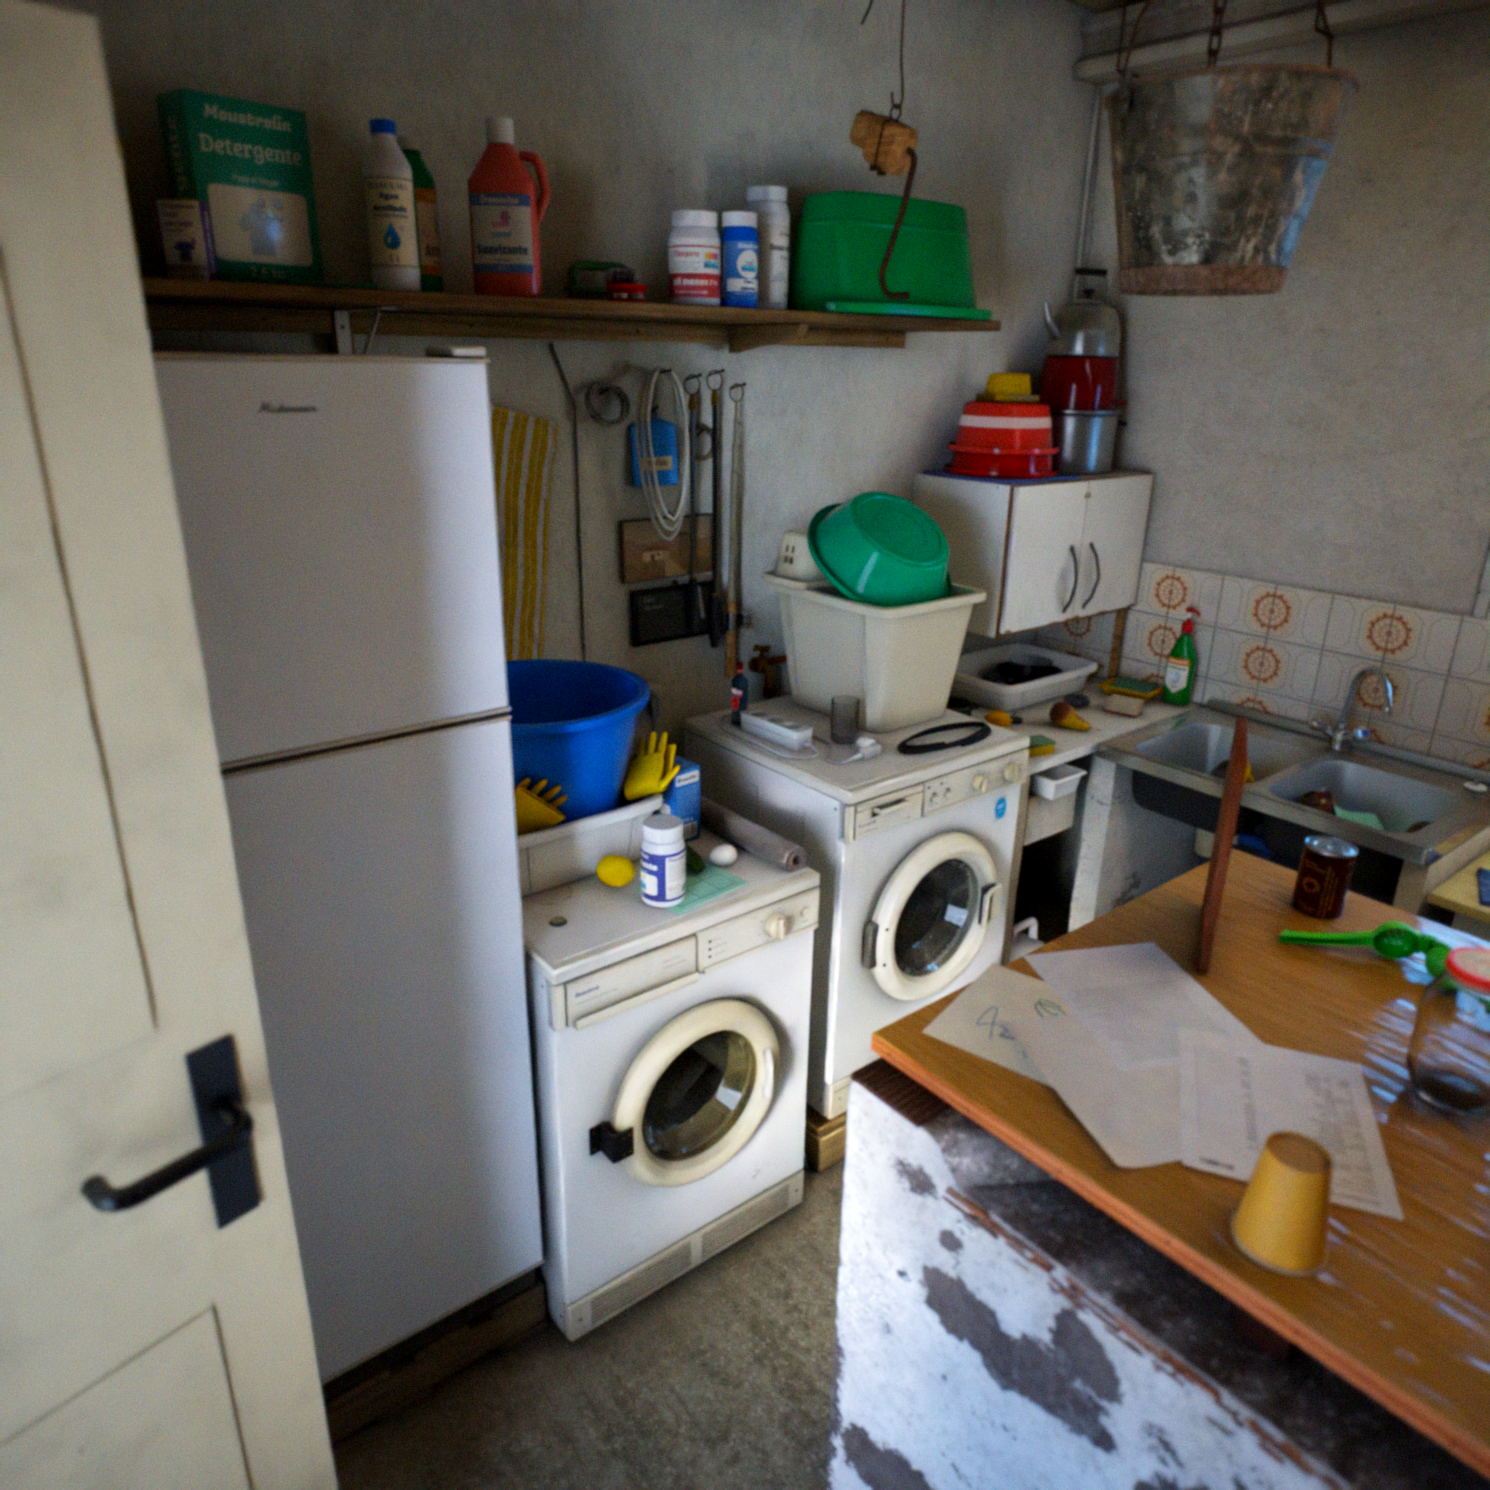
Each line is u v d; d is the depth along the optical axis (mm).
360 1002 1596
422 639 1497
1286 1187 1020
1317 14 2466
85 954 948
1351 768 2731
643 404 2335
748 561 2732
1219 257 1488
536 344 2215
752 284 2172
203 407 1248
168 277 1587
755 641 2823
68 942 934
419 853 1588
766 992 2111
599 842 2040
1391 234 2552
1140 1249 1161
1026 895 3808
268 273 1735
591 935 1854
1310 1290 1016
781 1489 1798
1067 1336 1143
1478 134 2382
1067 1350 1148
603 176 2206
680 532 2556
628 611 2543
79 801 915
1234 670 3067
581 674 2253
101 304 846
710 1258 2256
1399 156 2507
